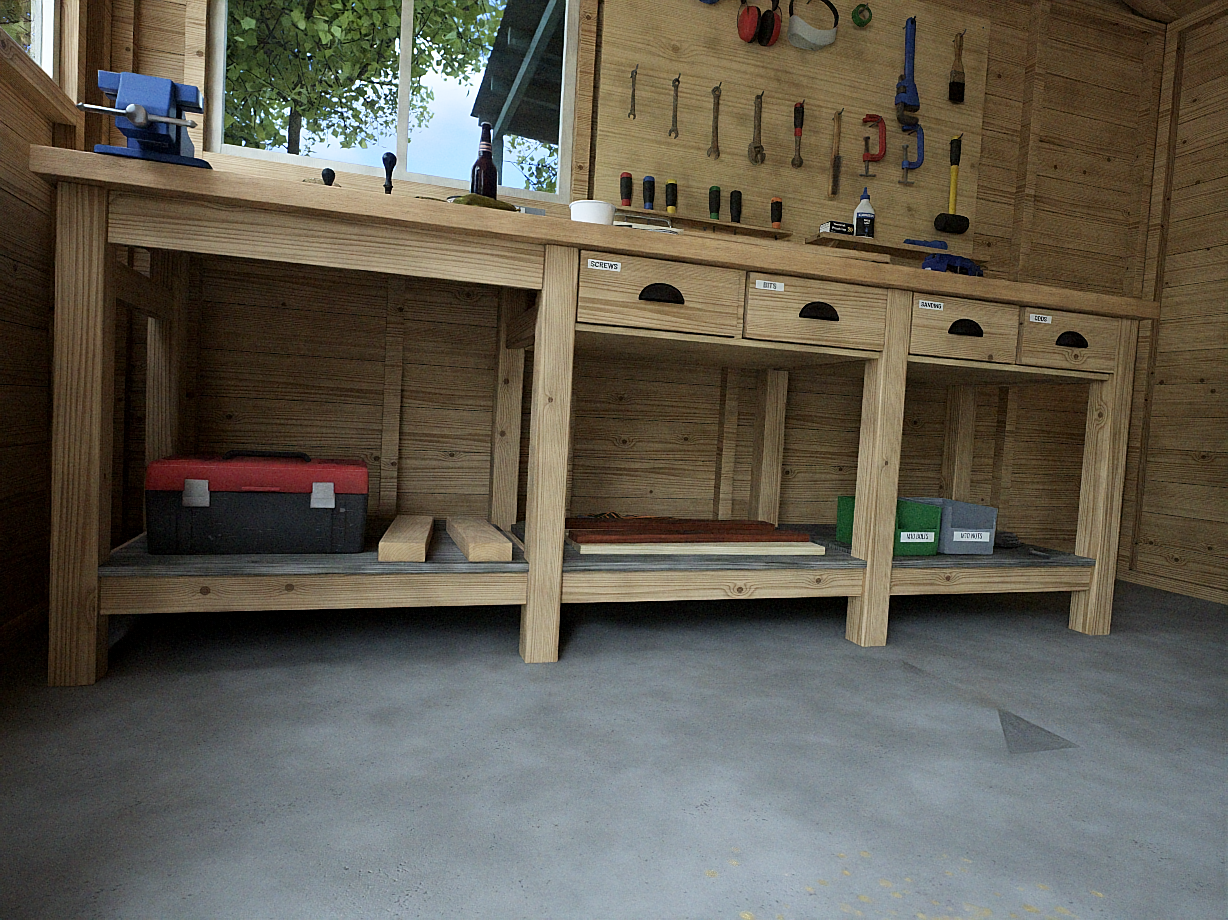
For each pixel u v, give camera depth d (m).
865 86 2.363
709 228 2.232
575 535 1.670
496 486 2.004
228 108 9.478
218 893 0.762
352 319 1.999
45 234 1.554
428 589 1.460
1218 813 1.049
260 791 0.965
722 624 1.893
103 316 1.254
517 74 3.558
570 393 1.505
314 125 14.522
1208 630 2.117
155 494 1.374
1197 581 2.620
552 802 0.978
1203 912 0.822
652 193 2.122
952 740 1.250
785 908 0.789
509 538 1.792
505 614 1.873
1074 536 2.840
